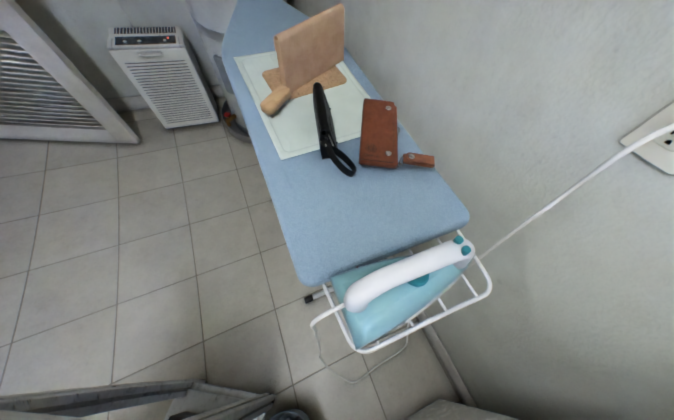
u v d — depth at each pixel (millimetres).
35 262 1337
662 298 430
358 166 605
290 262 1379
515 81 511
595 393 582
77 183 1571
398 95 867
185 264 1352
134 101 1866
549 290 586
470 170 674
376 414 1080
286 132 648
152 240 1411
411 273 350
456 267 435
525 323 678
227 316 1233
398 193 569
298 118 677
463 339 974
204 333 1196
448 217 543
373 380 1134
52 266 1329
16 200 1499
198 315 1232
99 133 1664
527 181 546
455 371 1100
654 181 392
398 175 596
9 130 1643
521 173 553
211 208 1528
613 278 473
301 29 643
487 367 895
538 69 473
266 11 946
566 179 483
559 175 491
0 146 1673
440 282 423
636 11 366
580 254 504
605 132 419
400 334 440
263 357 1156
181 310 1241
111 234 1420
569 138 460
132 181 1597
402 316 405
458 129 669
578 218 487
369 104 650
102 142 1722
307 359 1159
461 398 1124
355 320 378
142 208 1507
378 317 384
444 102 687
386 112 643
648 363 479
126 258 1358
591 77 416
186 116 1777
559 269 549
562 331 594
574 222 494
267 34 873
